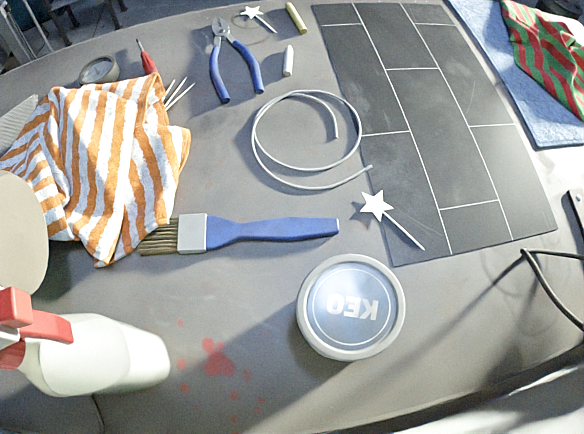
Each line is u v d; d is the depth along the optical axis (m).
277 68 0.486
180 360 0.342
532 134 0.444
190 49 0.507
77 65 0.509
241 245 0.389
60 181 0.373
